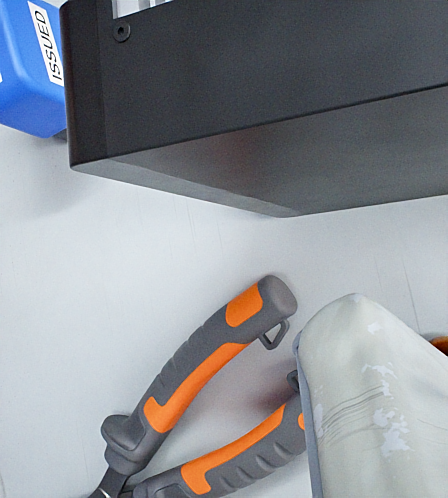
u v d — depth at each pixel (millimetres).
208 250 322
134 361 339
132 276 341
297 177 210
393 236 284
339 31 139
